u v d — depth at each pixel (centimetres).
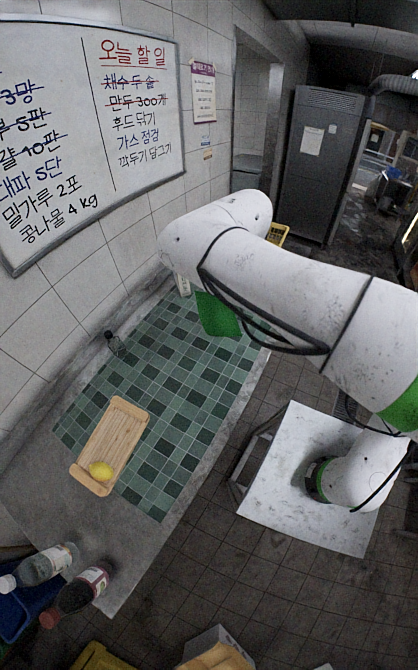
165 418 65.5
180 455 57.9
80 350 72.4
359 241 292.2
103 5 22.1
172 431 62.8
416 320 12.4
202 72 62.8
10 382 49.8
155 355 80.7
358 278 16.9
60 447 55.8
